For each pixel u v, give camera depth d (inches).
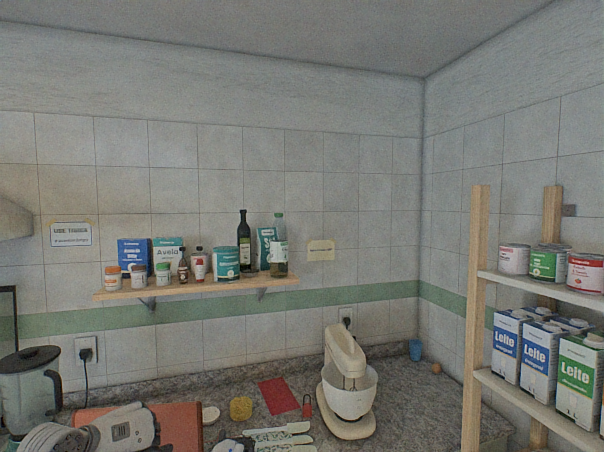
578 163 36.92
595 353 25.90
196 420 35.95
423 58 55.02
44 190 46.05
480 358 36.55
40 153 45.58
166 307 52.23
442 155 59.04
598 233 35.14
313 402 50.16
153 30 45.85
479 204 34.89
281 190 56.54
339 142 59.15
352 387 45.84
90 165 47.53
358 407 41.76
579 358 26.99
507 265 33.09
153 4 39.82
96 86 47.27
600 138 34.75
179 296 52.71
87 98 47.05
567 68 38.10
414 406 49.12
